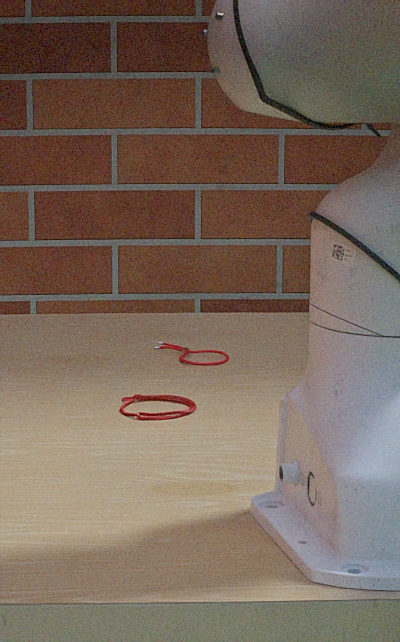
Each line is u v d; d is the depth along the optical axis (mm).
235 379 1465
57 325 1705
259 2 925
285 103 957
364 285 993
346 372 1011
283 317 1744
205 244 2044
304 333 1662
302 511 1050
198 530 1058
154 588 956
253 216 2034
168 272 2055
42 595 945
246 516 1085
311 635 943
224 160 2009
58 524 1071
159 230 2037
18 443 1261
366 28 891
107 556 1010
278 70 934
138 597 942
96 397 1402
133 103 1982
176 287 2062
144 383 1451
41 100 1978
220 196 2024
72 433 1289
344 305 1006
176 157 2006
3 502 1117
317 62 923
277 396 1404
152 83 1974
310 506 1029
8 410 1361
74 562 1000
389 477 961
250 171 2014
